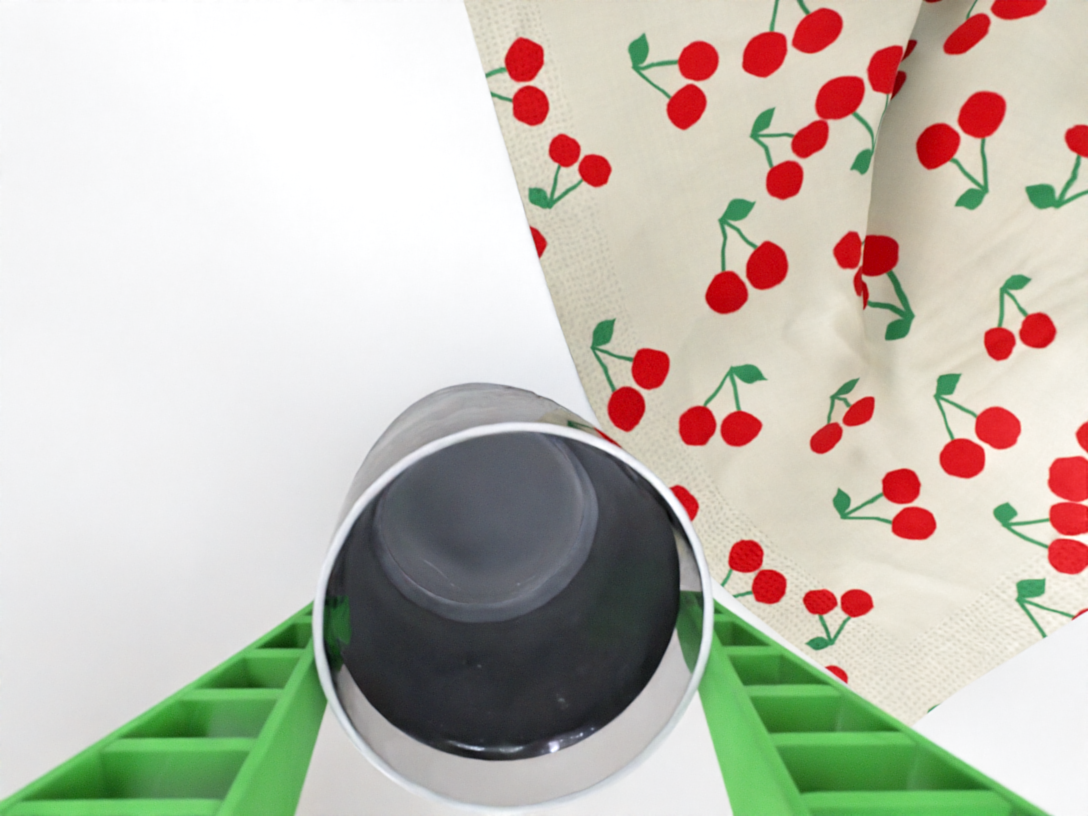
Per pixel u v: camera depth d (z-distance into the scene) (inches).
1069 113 8.56
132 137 9.33
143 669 9.90
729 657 4.95
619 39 9.91
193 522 9.81
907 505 10.54
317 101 9.56
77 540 9.66
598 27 9.86
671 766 10.92
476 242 9.95
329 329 9.82
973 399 9.86
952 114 9.10
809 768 4.09
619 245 10.13
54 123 9.21
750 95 9.76
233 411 9.76
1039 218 8.67
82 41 9.17
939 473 10.34
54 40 9.14
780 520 10.75
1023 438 9.40
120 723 9.92
